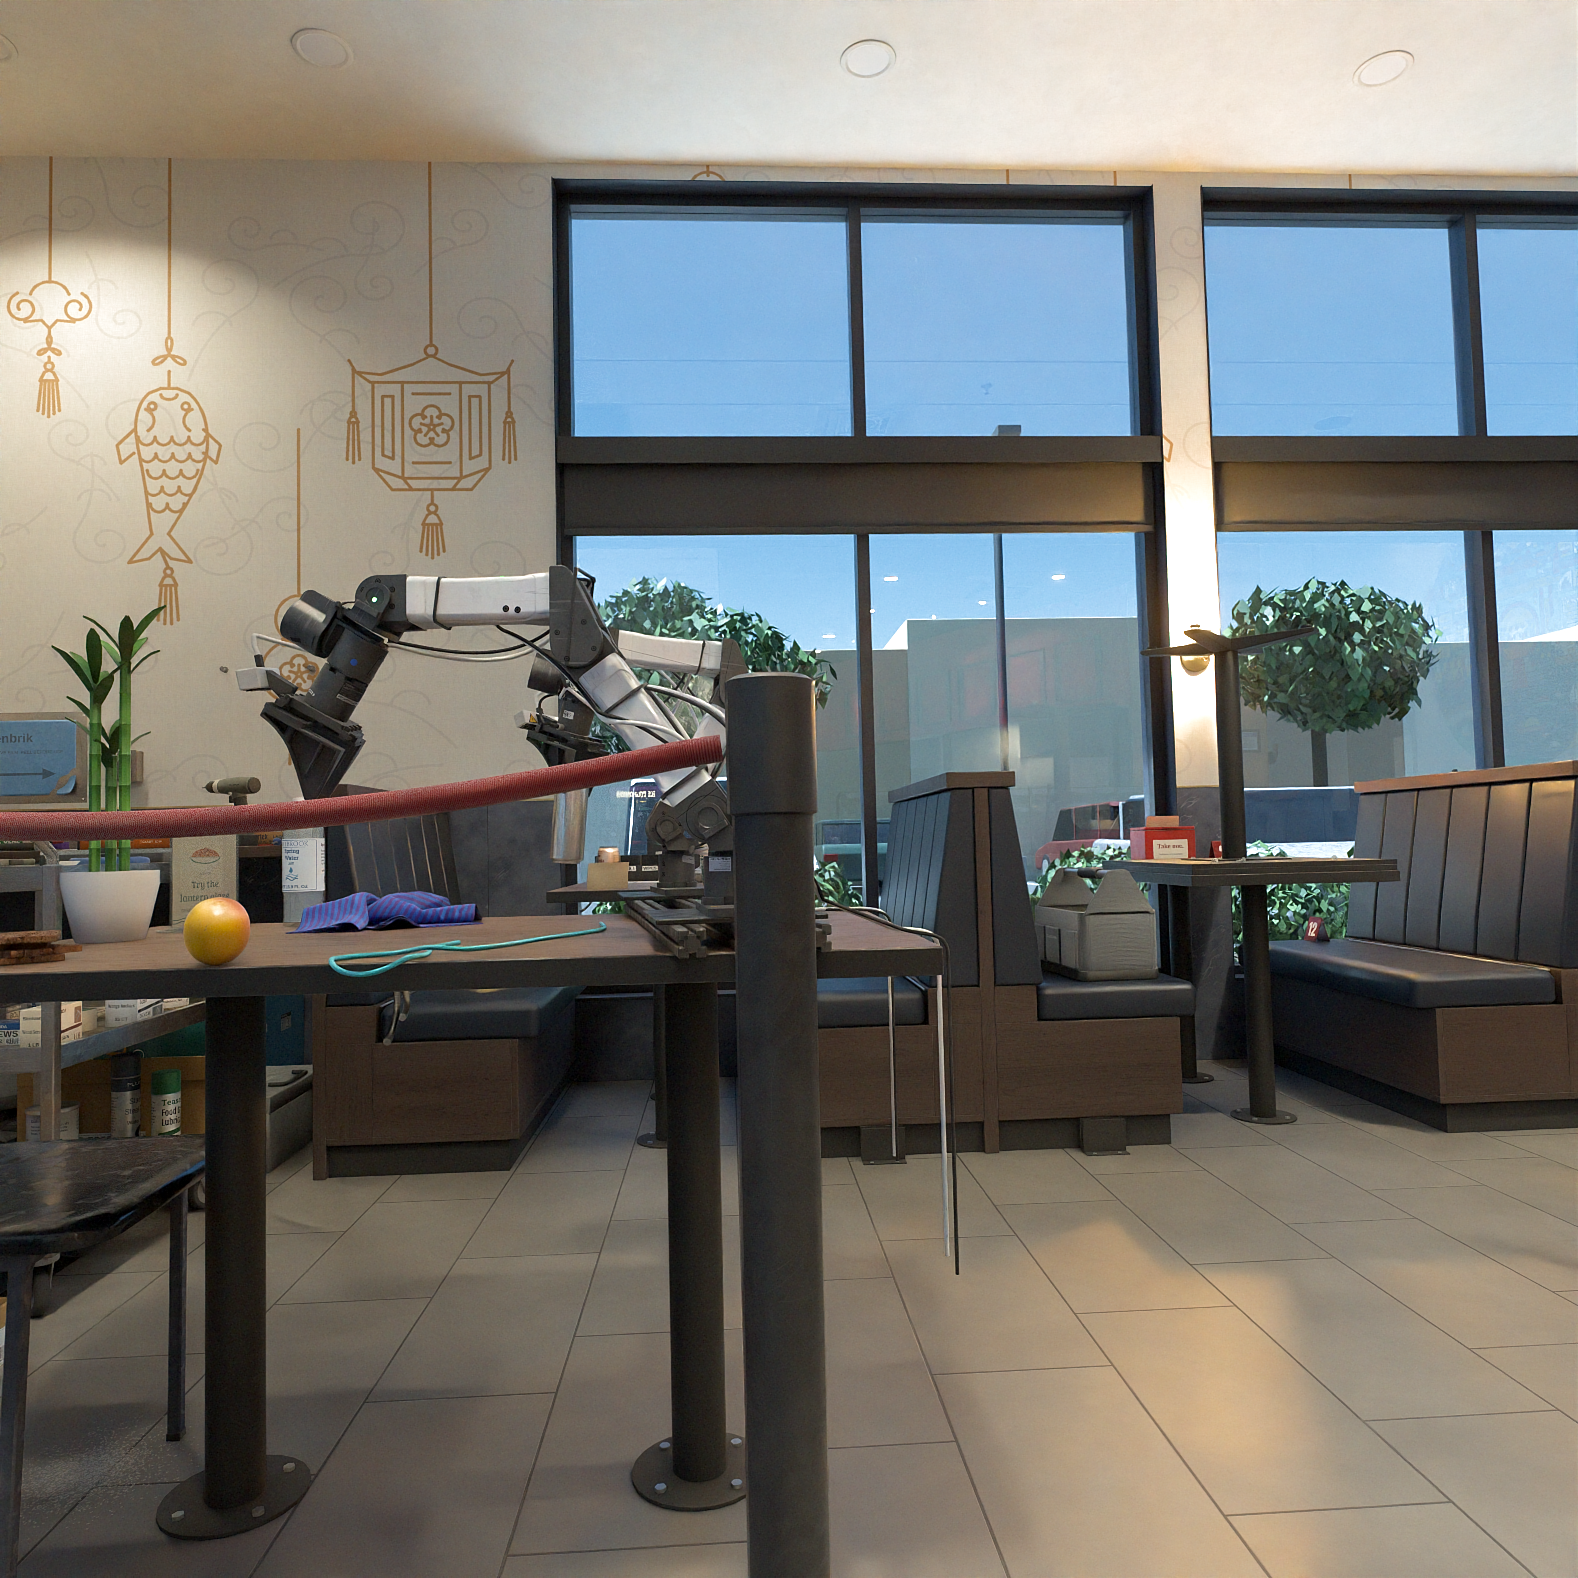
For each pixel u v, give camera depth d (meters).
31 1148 1.613
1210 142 4.257
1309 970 3.726
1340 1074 3.712
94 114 3.951
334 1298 2.167
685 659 1.907
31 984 1.156
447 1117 2.981
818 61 3.767
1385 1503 1.430
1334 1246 2.319
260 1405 1.502
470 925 1.730
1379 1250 2.291
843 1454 1.573
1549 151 4.363
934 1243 2.389
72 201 4.179
